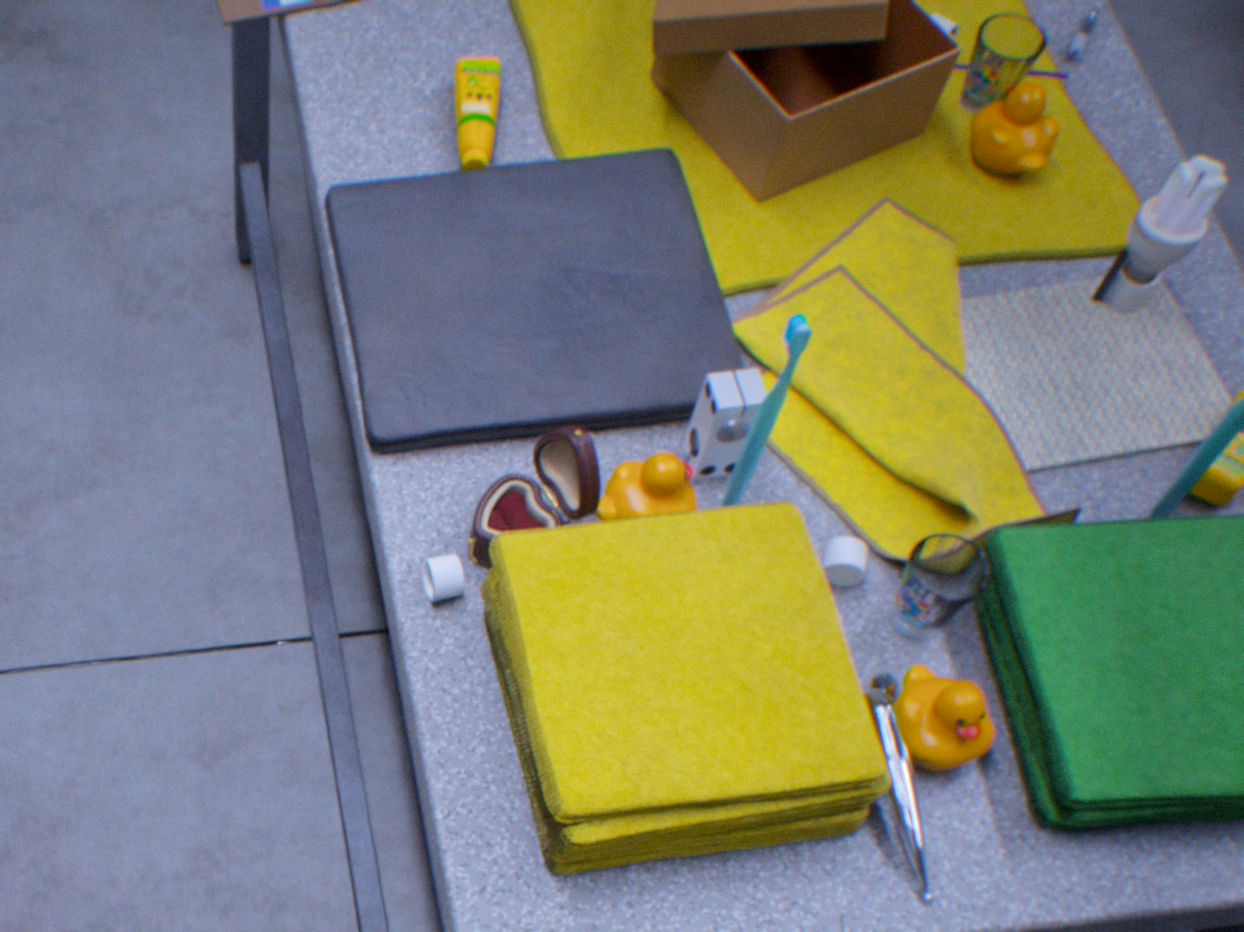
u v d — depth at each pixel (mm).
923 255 1205
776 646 990
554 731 970
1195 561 1045
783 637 993
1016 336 1177
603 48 1314
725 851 1013
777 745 961
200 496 2241
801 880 1006
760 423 1034
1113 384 1157
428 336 1169
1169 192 1108
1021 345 1174
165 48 2615
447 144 1277
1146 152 1256
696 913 999
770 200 1240
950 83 1288
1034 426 1143
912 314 1180
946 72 1208
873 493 1125
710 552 1020
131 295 2397
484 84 1268
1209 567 1043
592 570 1017
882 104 1204
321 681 1895
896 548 1104
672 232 1199
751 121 1205
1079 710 1002
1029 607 1033
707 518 1032
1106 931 1008
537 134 1279
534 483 1099
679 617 1001
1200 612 1029
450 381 1151
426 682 1072
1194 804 992
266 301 2139
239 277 2407
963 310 1189
